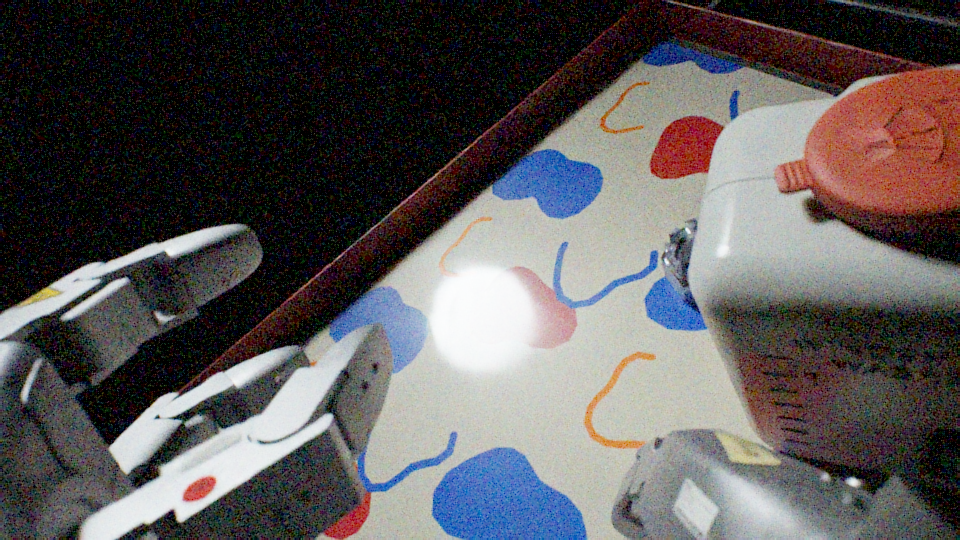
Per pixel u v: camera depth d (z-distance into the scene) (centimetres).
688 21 47.7
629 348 34.7
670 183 40.7
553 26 209.5
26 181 350.9
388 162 202.3
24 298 258.4
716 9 47.5
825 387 19.4
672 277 34.4
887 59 35.5
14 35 379.1
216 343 182.9
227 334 183.3
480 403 36.7
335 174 212.0
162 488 11.9
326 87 256.8
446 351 40.2
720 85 44.3
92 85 414.1
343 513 13.4
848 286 15.2
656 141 43.6
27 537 10.0
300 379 14.7
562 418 33.8
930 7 137.3
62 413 13.2
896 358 16.2
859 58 37.1
